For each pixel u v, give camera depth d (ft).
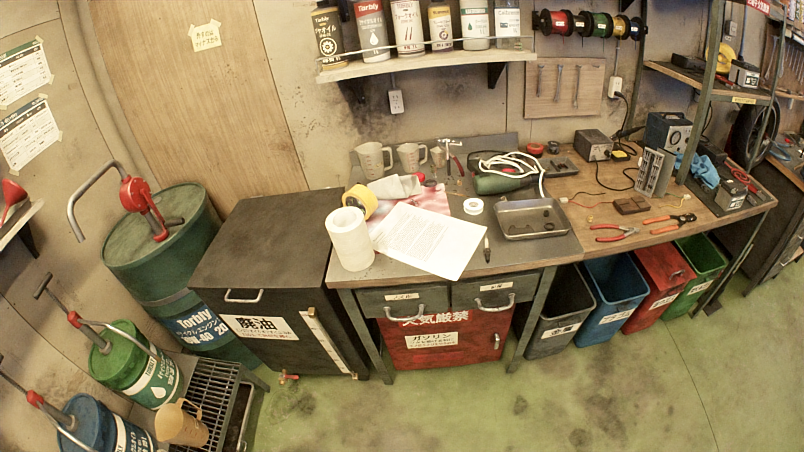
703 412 2.228
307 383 4.161
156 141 3.736
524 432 3.093
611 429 2.723
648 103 3.328
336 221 2.377
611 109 3.439
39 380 1.445
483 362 4.124
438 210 2.973
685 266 3.108
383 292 2.521
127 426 2.050
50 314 1.977
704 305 3.335
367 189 2.882
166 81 3.212
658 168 2.390
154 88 3.250
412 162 3.529
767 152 2.656
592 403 3.141
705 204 2.277
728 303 3.419
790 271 3.013
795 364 1.588
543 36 2.972
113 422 1.851
